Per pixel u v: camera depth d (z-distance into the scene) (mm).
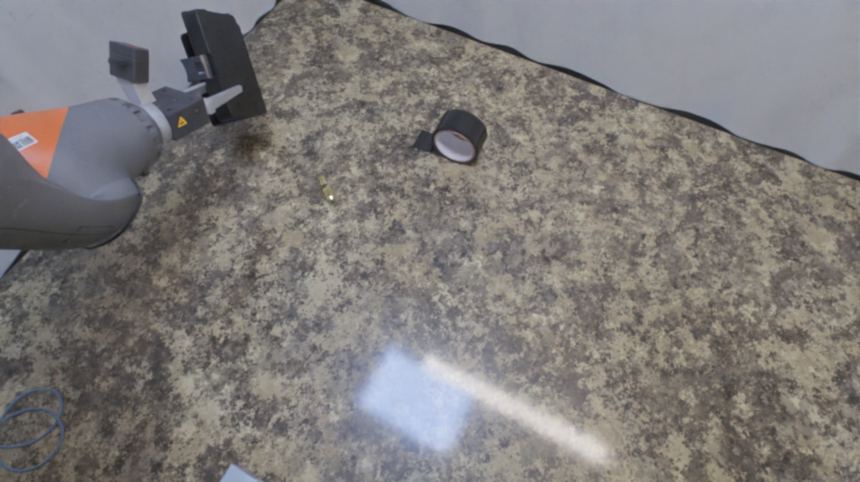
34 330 755
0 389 713
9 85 688
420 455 679
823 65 772
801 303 791
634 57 918
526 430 696
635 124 963
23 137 482
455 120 837
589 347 753
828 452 687
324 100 982
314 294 788
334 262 815
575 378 731
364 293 790
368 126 952
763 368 741
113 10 782
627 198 881
